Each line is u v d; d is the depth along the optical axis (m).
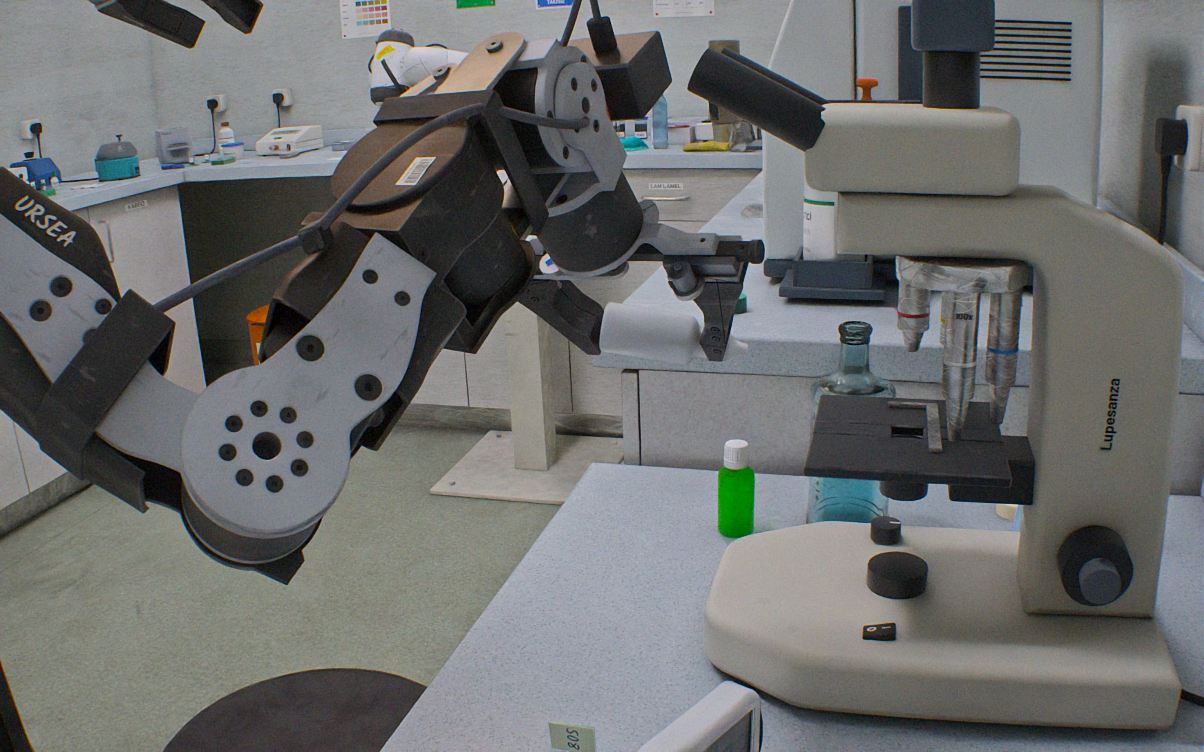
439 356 3.229
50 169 3.109
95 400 0.318
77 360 0.318
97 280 0.340
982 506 0.933
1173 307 0.568
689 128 3.062
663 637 0.752
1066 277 0.582
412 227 0.383
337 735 0.952
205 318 4.210
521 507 2.761
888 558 0.716
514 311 2.834
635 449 1.089
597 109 0.472
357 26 3.625
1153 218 1.234
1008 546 0.752
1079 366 0.596
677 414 1.062
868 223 0.606
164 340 0.364
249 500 0.326
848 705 0.632
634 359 1.054
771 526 0.921
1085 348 0.591
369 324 0.365
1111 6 1.447
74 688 1.931
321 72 3.721
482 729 0.651
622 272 0.534
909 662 0.618
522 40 0.448
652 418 1.071
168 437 0.327
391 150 0.363
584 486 1.025
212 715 0.979
